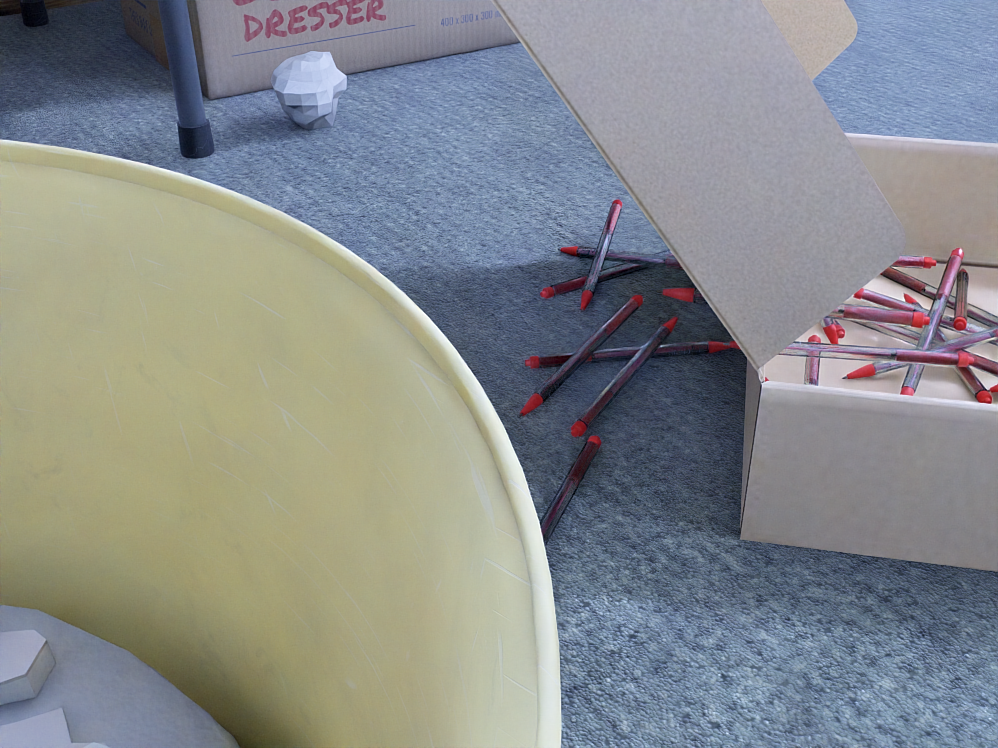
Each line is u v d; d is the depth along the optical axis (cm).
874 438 54.2
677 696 50.2
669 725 48.8
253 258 26.9
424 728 22.7
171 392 30.8
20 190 30.5
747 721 48.9
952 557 56.9
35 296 31.8
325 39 122.3
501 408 69.6
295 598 29.6
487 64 129.0
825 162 48.3
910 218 84.6
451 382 21.2
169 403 31.1
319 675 29.5
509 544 17.5
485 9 131.2
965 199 83.0
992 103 117.2
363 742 27.6
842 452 55.0
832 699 50.0
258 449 29.1
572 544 58.8
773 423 54.9
